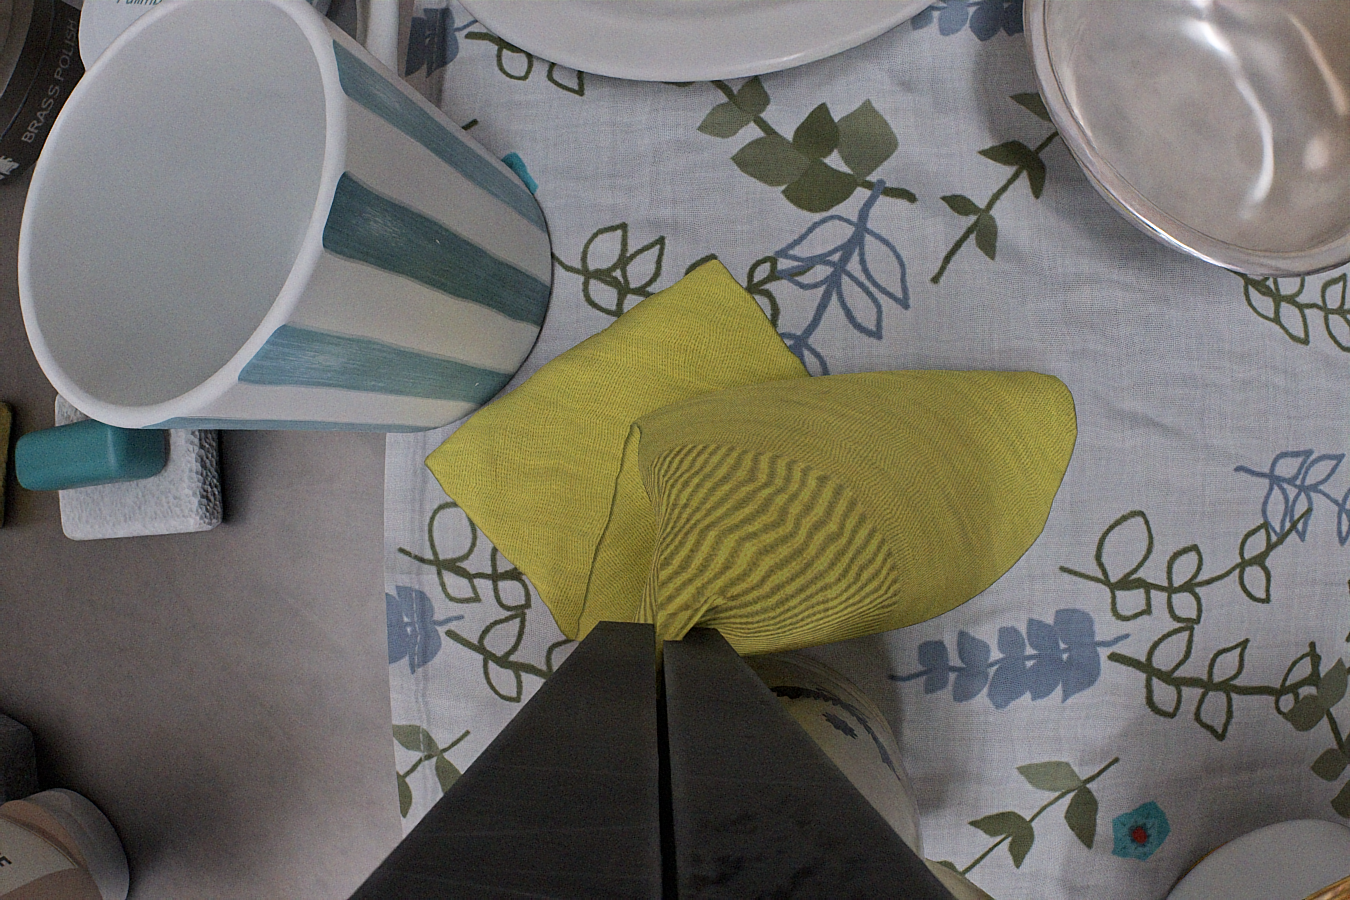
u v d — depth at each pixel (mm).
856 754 143
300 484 232
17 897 176
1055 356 191
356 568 229
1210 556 182
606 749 63
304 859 234
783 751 65
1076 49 174
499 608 218
